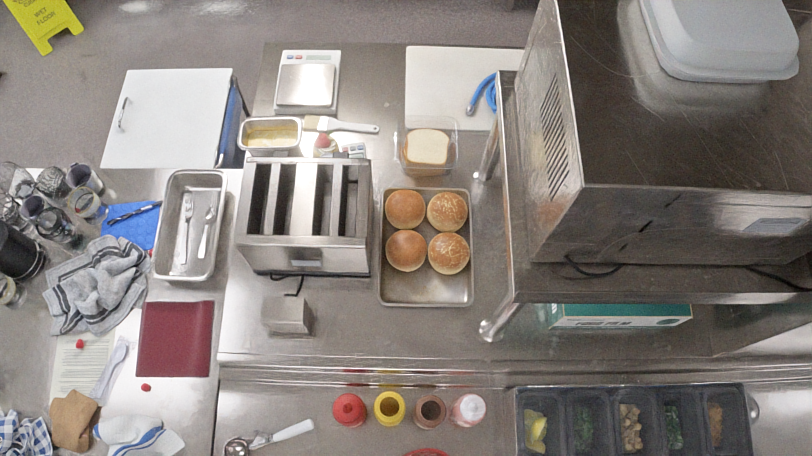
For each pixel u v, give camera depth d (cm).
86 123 264.0
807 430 129.7
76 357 134.7
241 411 130.9
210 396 132.1
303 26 289.1
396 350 132.6
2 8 296.9
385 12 293.7
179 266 145.1
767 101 75.4
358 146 152.2
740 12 71.9
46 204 143.6
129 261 140.0
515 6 297.5
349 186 135.6
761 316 113.3
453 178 151.1
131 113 170.0
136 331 137.9
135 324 138.7
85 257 145.1
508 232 100.7
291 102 154.8
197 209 151.7
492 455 128.0
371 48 168.5
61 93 271.3
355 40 285.6
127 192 153.5
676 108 74.2
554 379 133.5
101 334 136.2
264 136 149.6
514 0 286.8
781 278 96.6
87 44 284.4
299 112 157.4
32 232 148.2
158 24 289.7
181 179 151.1
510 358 132.2
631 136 72.2
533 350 133.1
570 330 135.1
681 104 74.6
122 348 135.8
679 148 71.7
